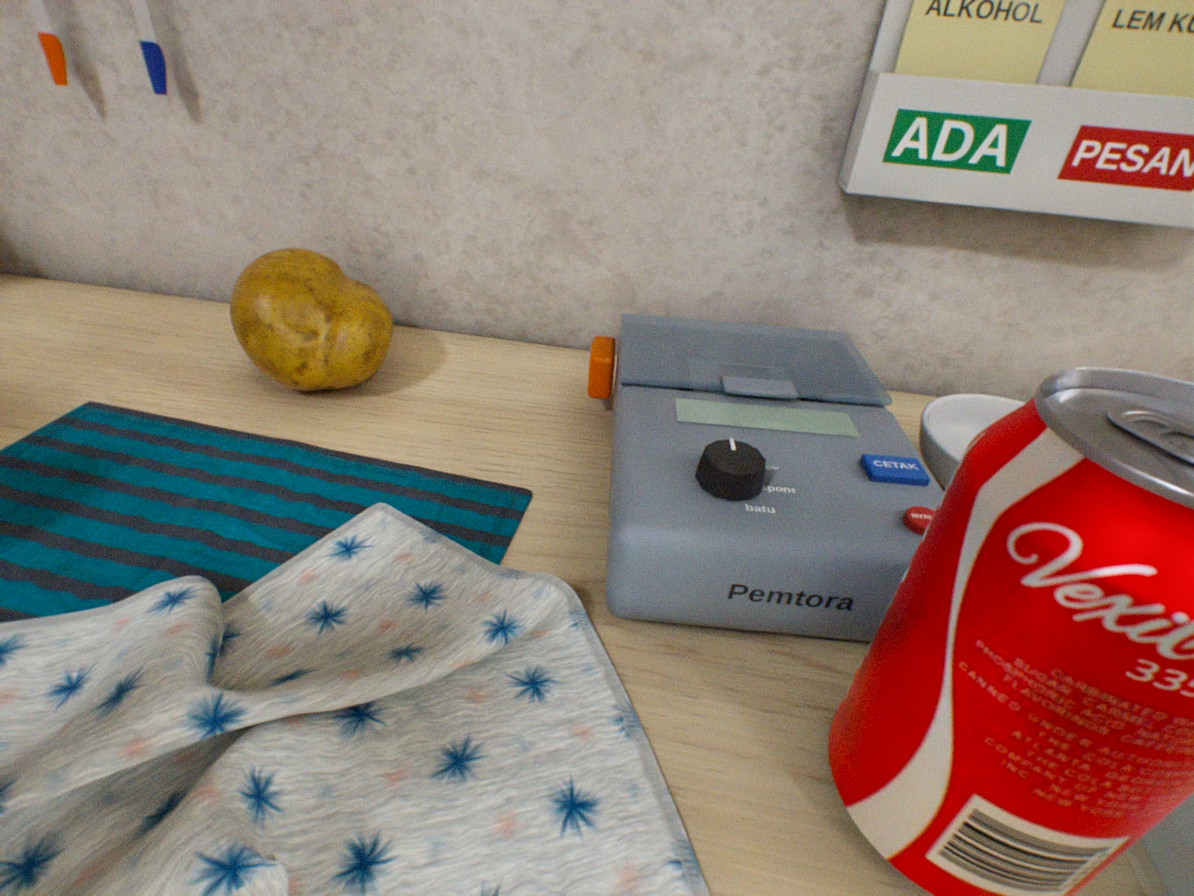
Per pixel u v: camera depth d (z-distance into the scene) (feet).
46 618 0.672
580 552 0.816
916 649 0.446
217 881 0.418
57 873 0.468
